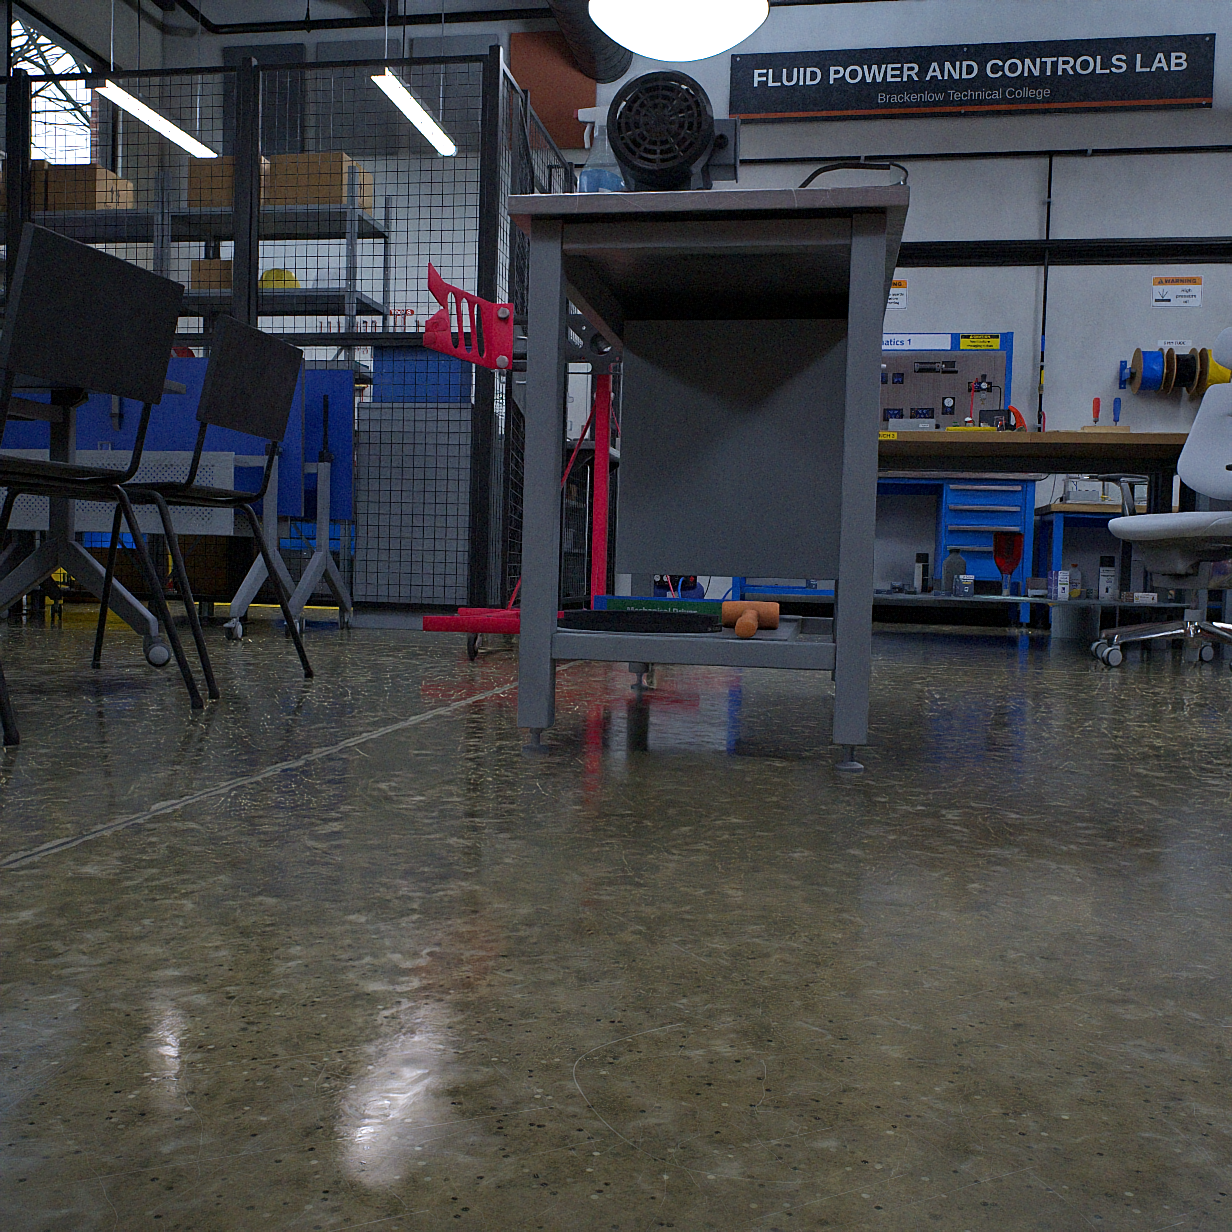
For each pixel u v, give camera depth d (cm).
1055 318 779.4
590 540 754.5
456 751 191.8
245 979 85.6
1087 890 117.0
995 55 777.9
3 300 576.1
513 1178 58.9
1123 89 765.4
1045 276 773.9
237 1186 57.4
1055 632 640.7
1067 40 770.1
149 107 691.2
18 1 731.4
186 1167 59.1
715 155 196.3
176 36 877.0
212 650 381.7
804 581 812.4
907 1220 56.1
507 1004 82.2
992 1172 60.9
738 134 195.6
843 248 183.3
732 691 300.0
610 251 189.0
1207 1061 75.9
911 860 127.2
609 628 194.2
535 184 588.3
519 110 471.1
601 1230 54.5
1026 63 774.8
